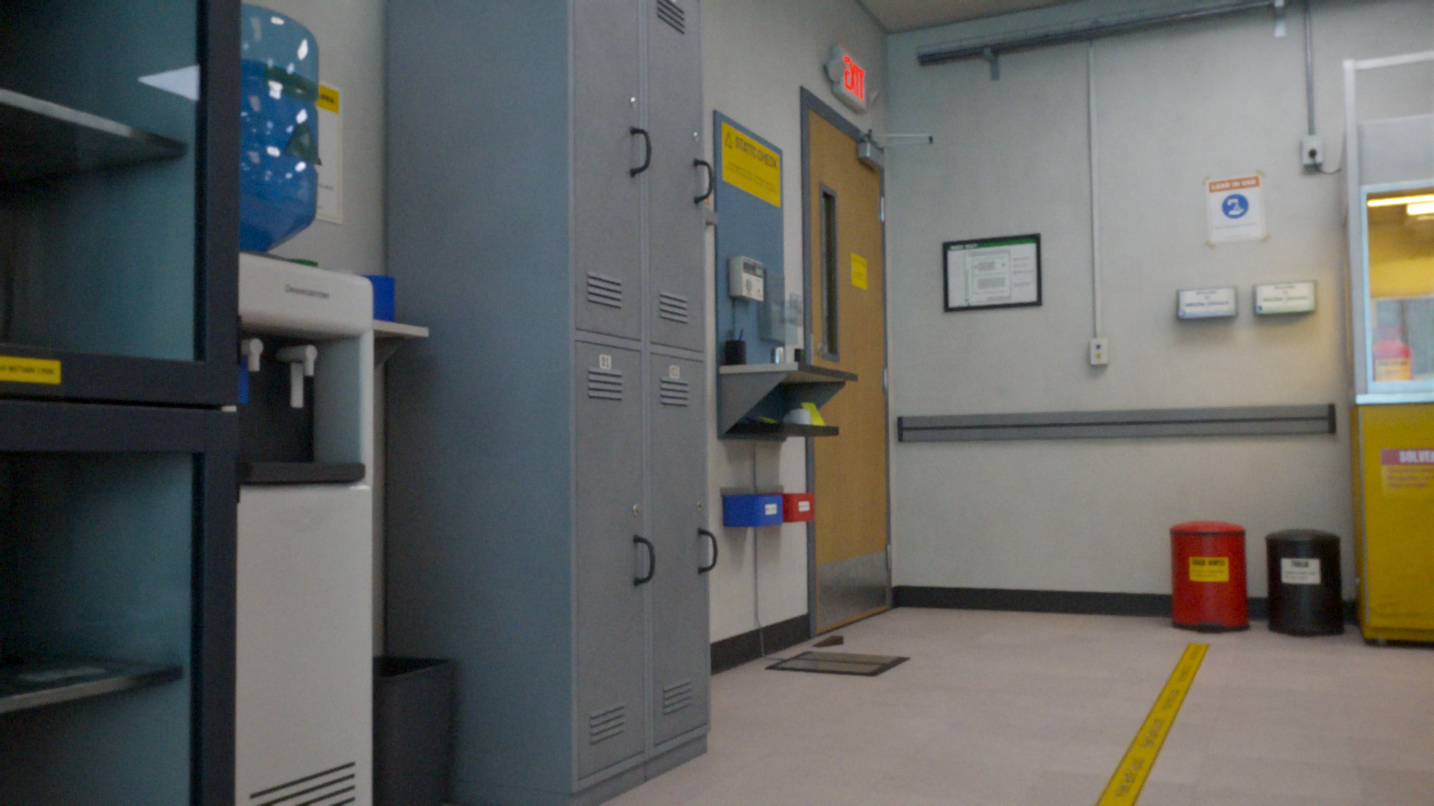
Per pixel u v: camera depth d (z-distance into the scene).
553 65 2.353
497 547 2.367
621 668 2.448
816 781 2.537
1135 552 5.238
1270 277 5.047
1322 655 4.111
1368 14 4.925
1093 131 5.367
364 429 1.924
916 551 5.661
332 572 1.843
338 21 2.430
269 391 1.881
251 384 1.849
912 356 5.705
